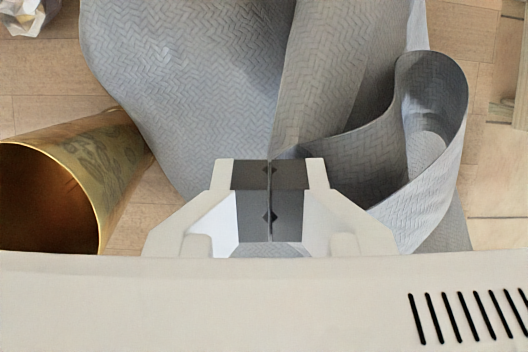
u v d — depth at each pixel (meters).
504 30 1.152
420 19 0.203
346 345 0.051
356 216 0.087
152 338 0.052
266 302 0.058
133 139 0.222
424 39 0.217
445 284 0.059
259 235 0.105
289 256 0.252
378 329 0.053
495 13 0.268
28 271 0.061
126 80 0.193
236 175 0.102
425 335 0.052
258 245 0.245
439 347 0.050
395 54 0.179
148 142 0.229
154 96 0.198
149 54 0.184
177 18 0.176
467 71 0.280
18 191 0.187
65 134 0.159
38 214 0.196
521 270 0.061
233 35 0.185
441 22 0.268
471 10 0.267
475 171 0.303
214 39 0.184
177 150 0.219
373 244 0.079
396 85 0.144
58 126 0.171
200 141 0.213
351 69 0.137
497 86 1.203
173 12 0.174
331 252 0.077
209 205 0.091
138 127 0.226
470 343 0.050
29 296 0.057
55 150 0.138
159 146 0.222
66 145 0.149
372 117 0.173
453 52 0.275
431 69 0.190
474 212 1.327
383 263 0.065
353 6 0.136
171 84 0.194
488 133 1.247
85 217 0.217
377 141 0.124
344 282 0.061
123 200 0.180
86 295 0.058
